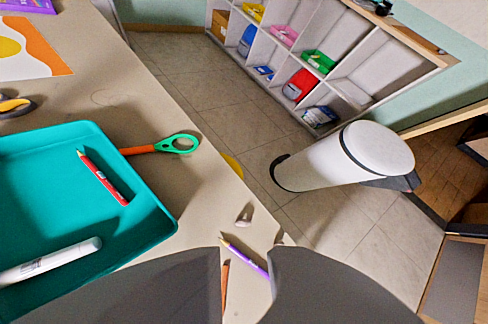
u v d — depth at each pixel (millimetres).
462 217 1594
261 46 1564
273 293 56
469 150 2269
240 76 1737
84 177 275
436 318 939
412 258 1203
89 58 407
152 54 1525
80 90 357
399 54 1054
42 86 337
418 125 1102
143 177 304
